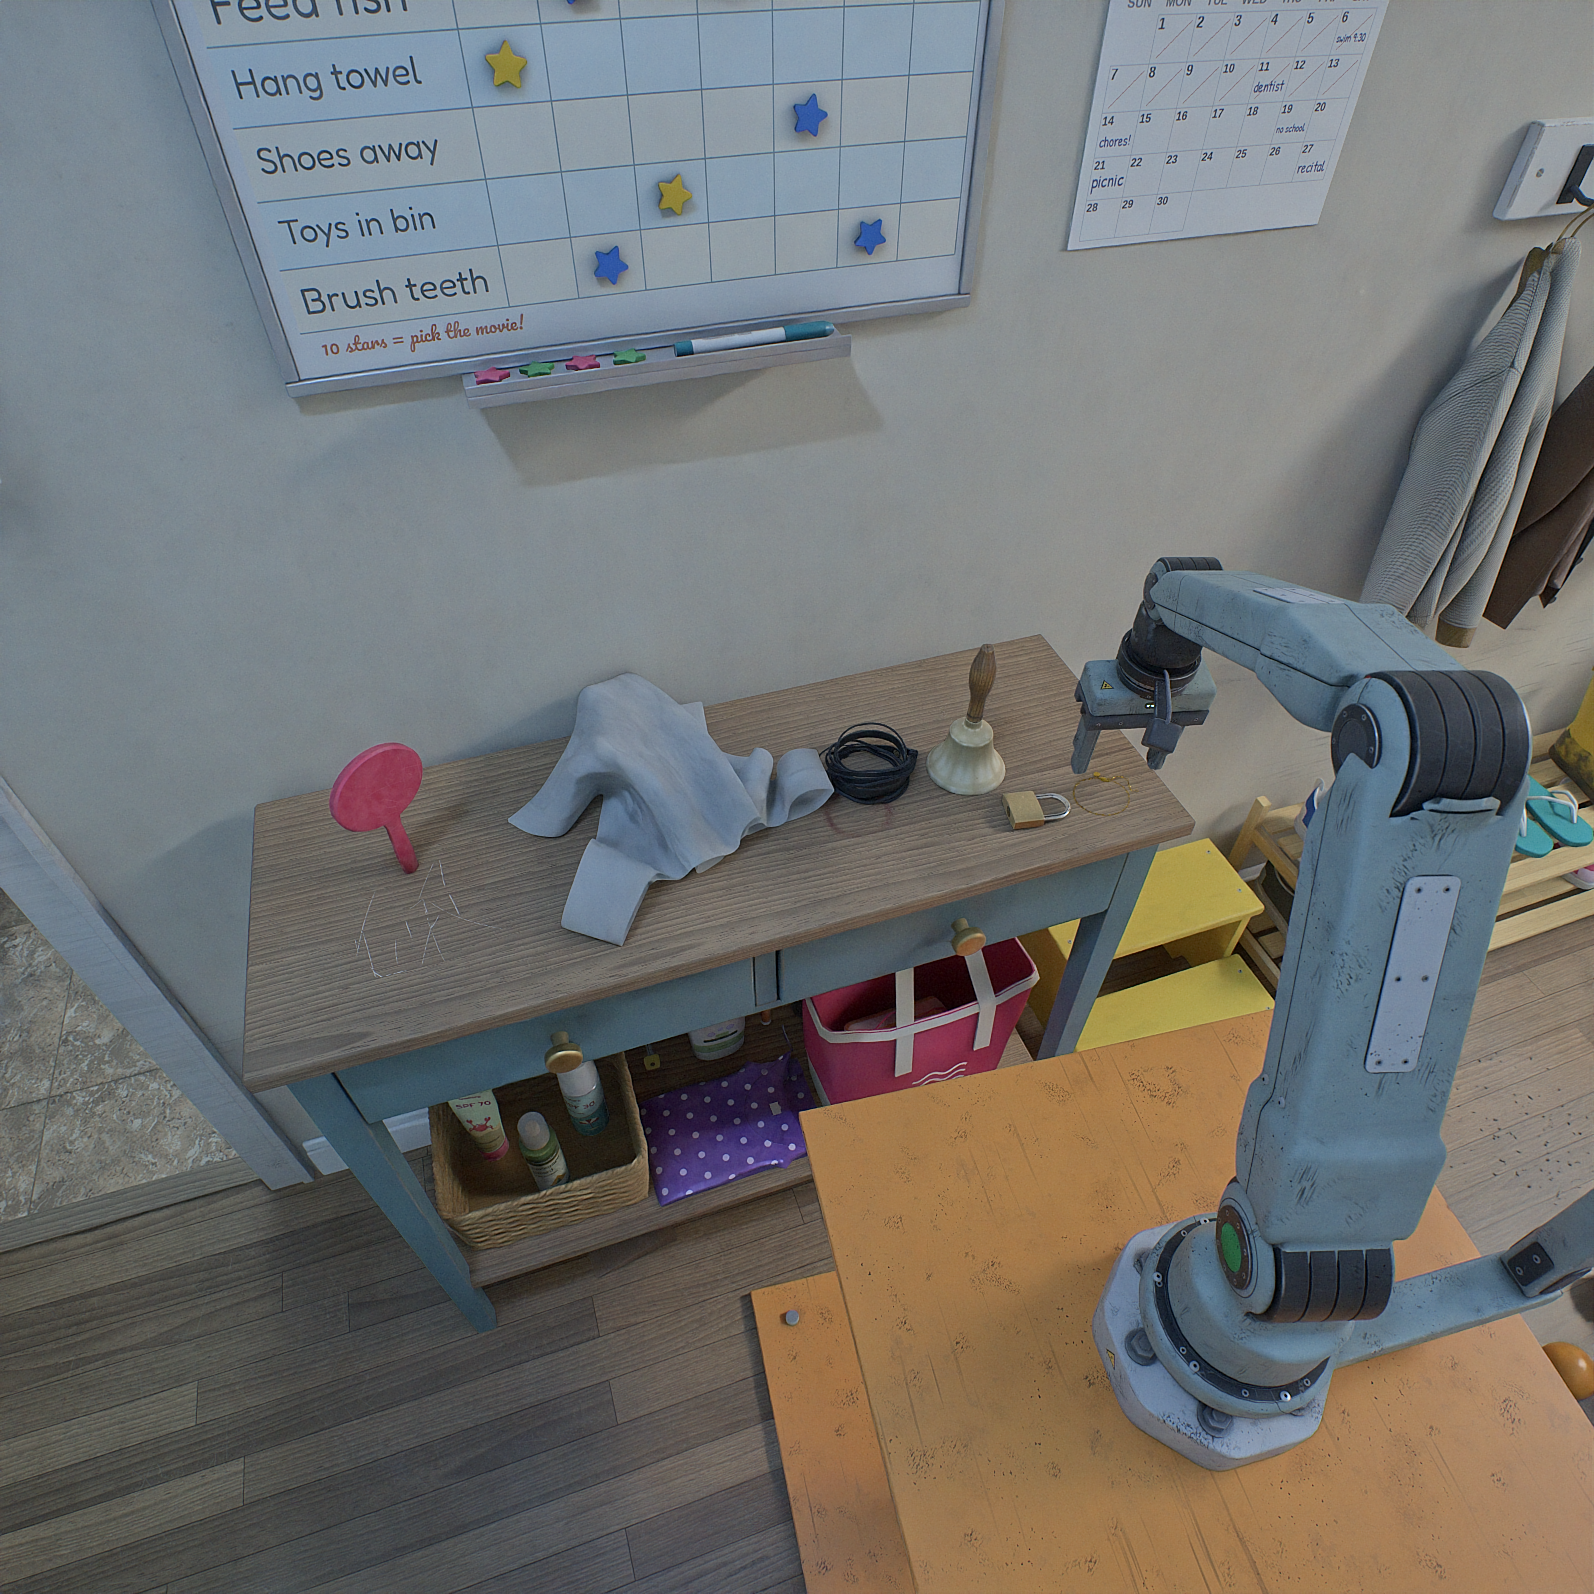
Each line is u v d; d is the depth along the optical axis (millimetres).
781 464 974
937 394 977
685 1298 1422
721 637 1095
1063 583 1206
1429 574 1248
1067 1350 796
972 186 837
